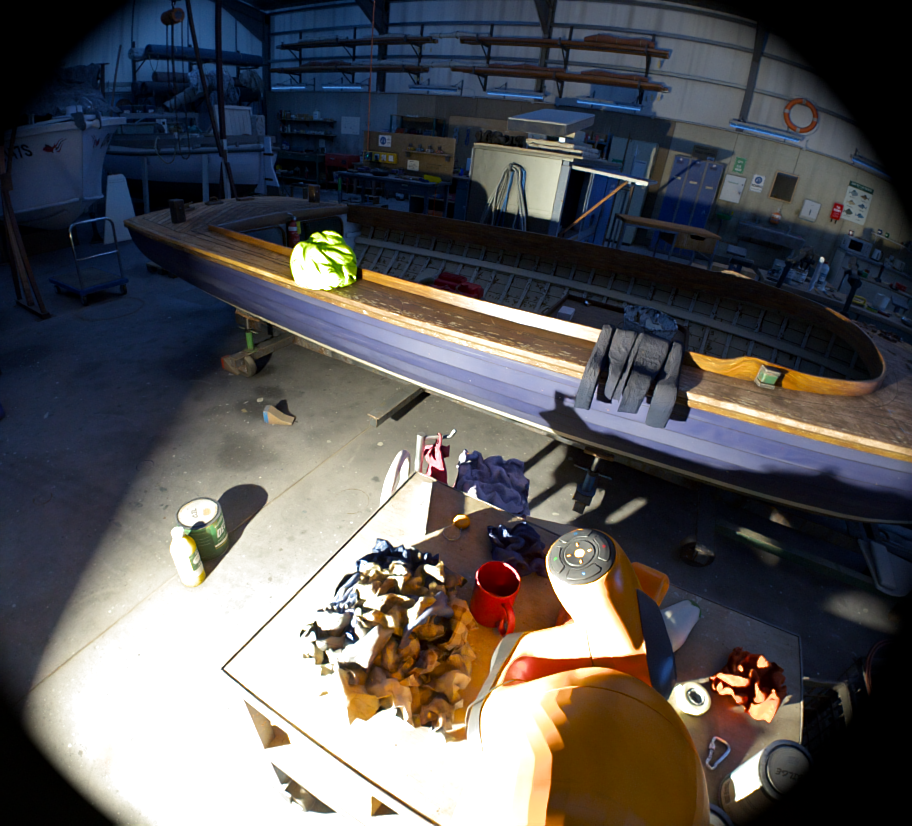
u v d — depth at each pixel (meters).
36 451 2.151
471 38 8.295
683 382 1.391
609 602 0.407
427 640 0.757
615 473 2.477
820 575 1.927
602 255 3.013
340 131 11.160
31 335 3.259
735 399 1.327
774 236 7.412
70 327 3.428
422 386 2.079
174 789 1.070
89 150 4.100
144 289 4.276
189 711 1.262
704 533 1.886
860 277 5.560
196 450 2.308
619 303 3.157
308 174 12.226
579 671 0.243
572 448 2.643
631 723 0.172
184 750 1.165
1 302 3.806
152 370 2.957
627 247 8.586
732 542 2.088
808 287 3.509
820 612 1.744
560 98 8.669
